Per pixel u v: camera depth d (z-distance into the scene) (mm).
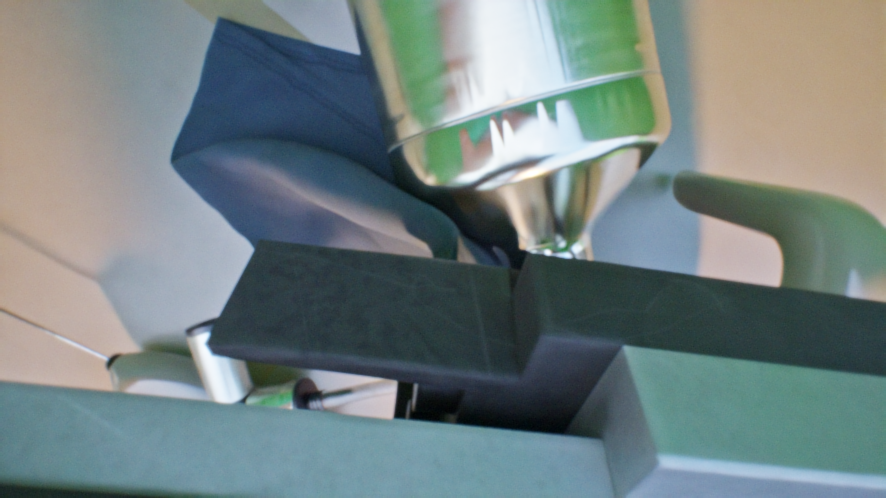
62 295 229
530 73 120
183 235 225
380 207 143
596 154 126
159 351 234
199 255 227
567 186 133
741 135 222
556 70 120
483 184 130
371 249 223
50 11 210
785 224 131
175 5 210
